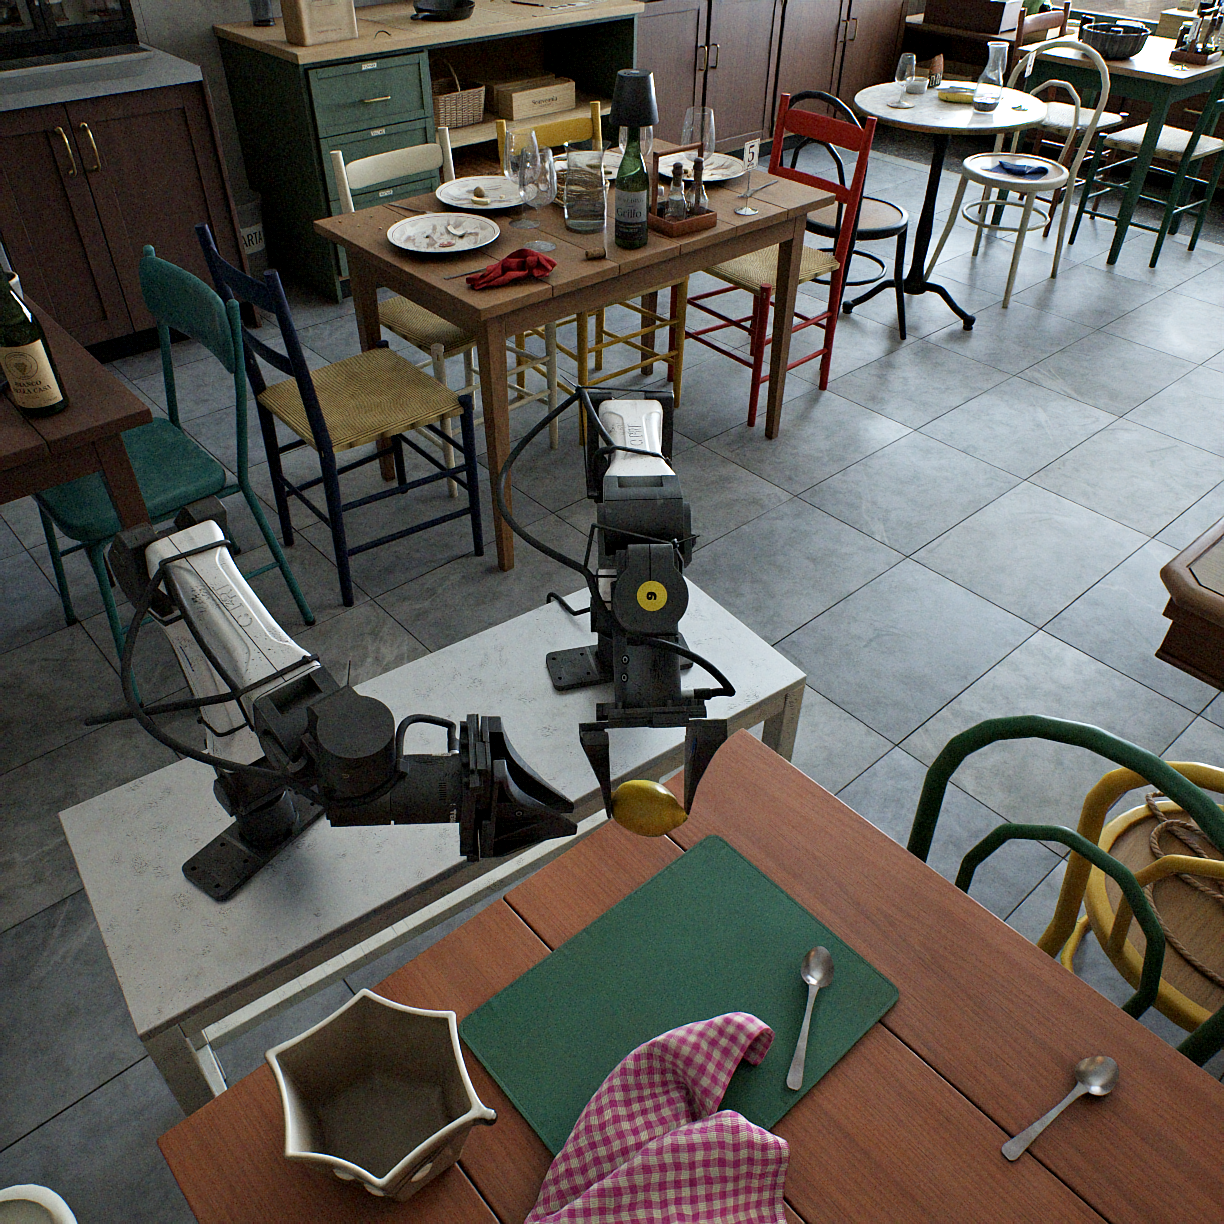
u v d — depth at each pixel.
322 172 3.716
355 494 2.960
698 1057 0.825
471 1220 0.788
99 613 2.534
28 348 1.683
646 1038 0.899
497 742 0.828
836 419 3.331
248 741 1.045
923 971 0.957
